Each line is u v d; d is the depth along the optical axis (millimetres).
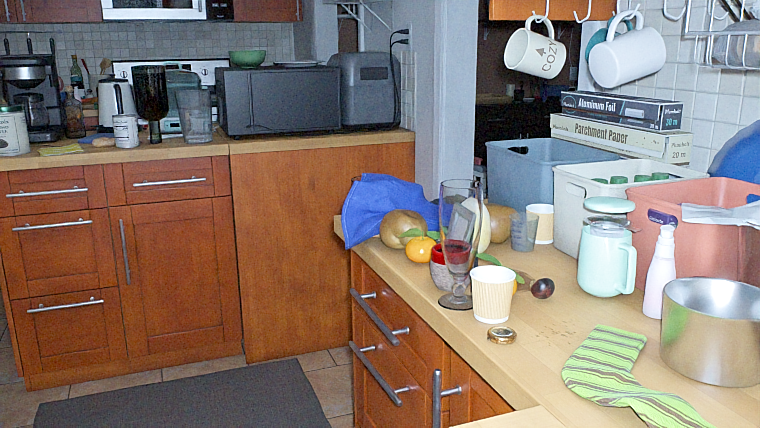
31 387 2382
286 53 4433
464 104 2320
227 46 4281
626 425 625
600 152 1284
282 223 2468
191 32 4178
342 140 2466
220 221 2391
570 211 1083
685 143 1217
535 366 738
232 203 2420
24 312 2225
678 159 1222
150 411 2240
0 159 2065
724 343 674
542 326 840
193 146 2273
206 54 4246
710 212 818
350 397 2330
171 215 2321
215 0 3813
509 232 1166
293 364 2554
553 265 1062
